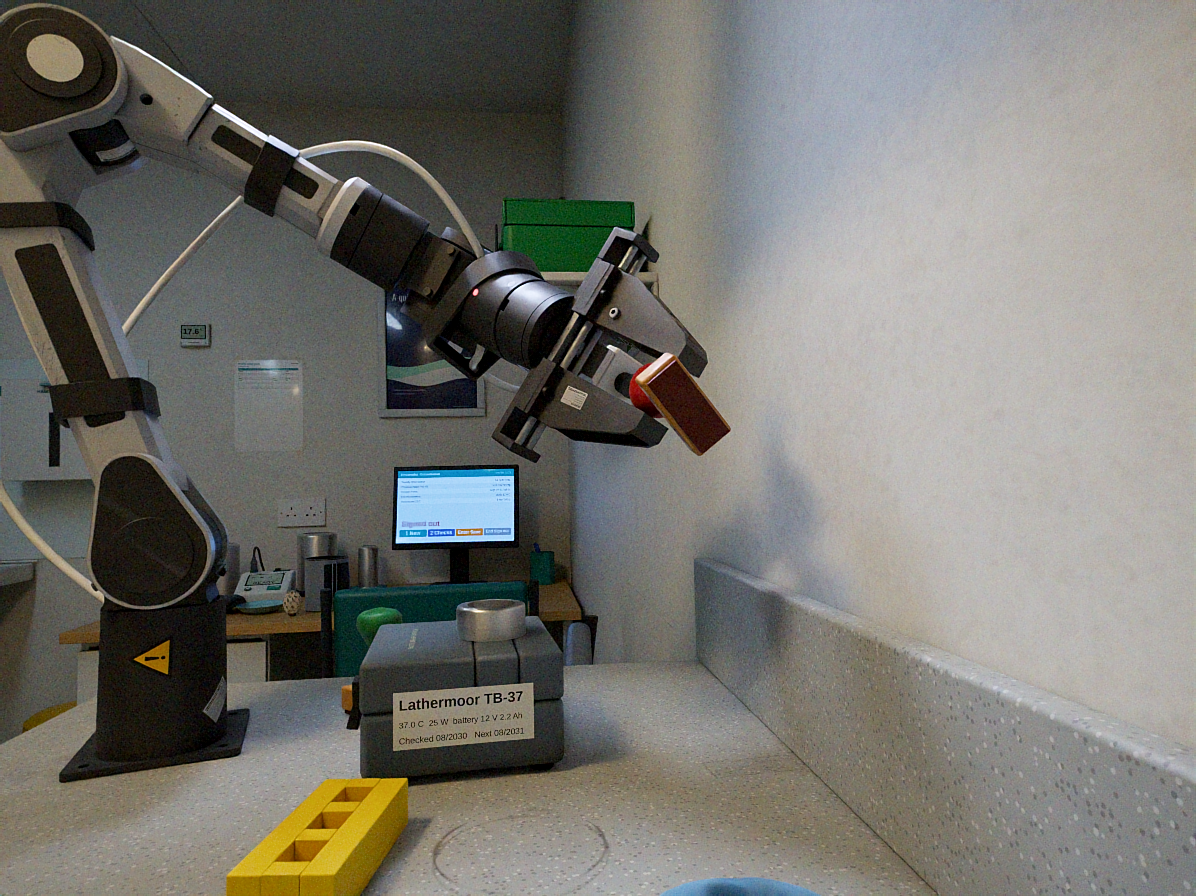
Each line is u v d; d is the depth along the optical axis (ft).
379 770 1.327
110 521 1.439
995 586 0.924
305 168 1.653
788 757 1.438
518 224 3.071
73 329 1.488
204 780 1.402
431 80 7.827
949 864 0.934
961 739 0.900
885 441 1.186
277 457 8.114
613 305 1.447
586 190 5.851
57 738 1.673
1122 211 0.730
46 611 7.830
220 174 1.651
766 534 1.756
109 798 1.337
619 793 1.289
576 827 1.166
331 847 0.980
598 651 5.557
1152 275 0.697
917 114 1.085
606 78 4.528
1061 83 0.808
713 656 2.026
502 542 7.533
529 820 1.194
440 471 7.659
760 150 1.759
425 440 8.279
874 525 1.227
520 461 8.375
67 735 1.690
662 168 2.897
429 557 8.233
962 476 0.986
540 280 1.603
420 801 1.278
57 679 7.816
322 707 1.833
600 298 1.460
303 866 0.935
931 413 1.056
